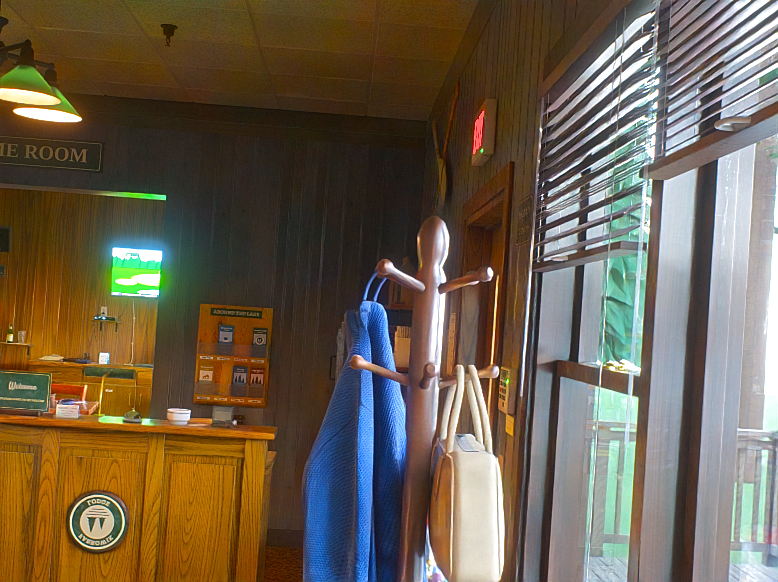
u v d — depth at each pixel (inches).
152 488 171.28
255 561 171.87
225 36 207.87
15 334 463.25
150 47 220.88
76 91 273.54
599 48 79.87
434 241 65.92
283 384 276.95
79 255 465.41
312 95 258.10
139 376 446.16
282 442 276.60
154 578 171.23
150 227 467.26
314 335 277.64
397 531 67.45
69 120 162.04
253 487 172.11
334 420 68.45
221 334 275.14
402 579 65.80
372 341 70.09
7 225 464.09
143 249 458.89
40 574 170.07
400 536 66.29
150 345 466.15
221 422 172.81
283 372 277.01
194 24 200.58
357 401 67.44
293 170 278.29
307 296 277.77
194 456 172.20
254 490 172.11
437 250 66.01
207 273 276.55
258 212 277.59
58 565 170.71
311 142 278.70
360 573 65.05
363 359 66.44
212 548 171.76
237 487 172.45
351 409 68.14
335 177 278.82
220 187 277.22
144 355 466.04
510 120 129.72
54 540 170.77
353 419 67.96
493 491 61.29
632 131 69.43
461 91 194.26
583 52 81.41
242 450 172.19
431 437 66.14
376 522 68.00
